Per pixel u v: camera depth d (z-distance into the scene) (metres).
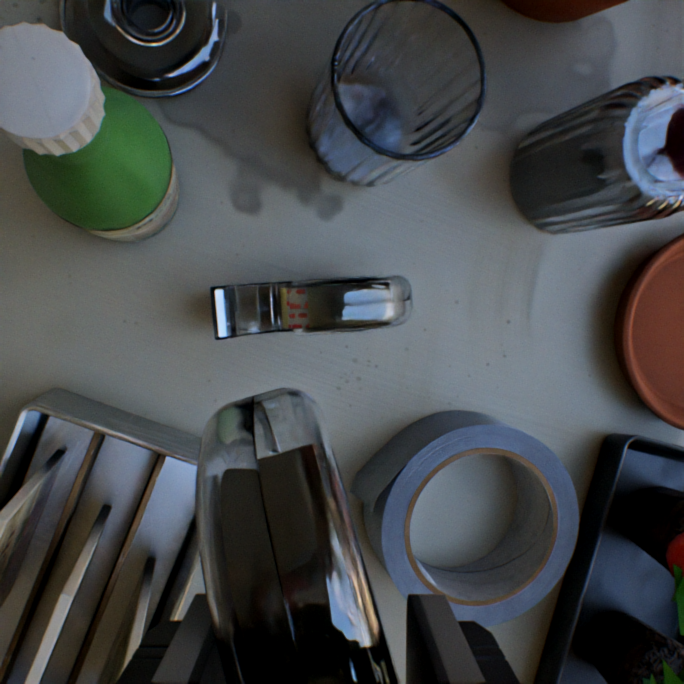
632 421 0.432
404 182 0.391
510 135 0.400
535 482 0.386
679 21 0.414
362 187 0.387
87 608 0.376
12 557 0.315
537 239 0.409
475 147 0.397
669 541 0.384
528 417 0.418
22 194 0.355
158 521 0.379
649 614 0.442
